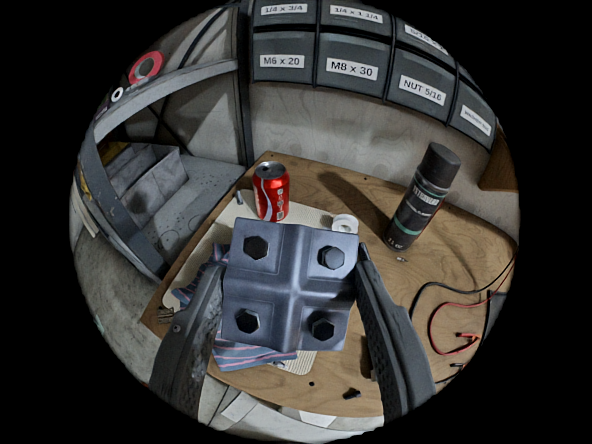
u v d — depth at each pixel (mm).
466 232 400
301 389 206
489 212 414
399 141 427
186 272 315
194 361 52
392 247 361
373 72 258
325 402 189
